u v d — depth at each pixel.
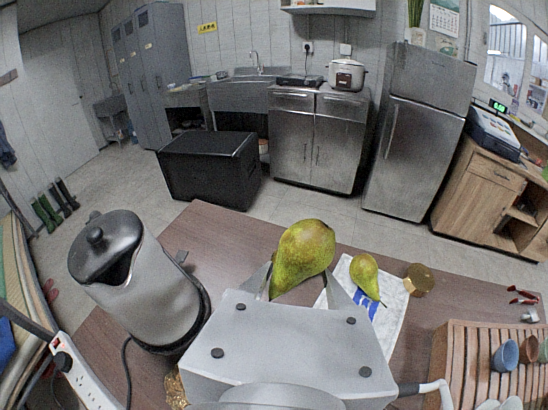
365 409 0.051
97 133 2.791
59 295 0.924
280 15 1.302
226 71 1.763
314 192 1.682
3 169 0.907
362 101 1.063
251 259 0.431
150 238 0.232
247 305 0.115
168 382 0.217
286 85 1.326
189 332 0.286
